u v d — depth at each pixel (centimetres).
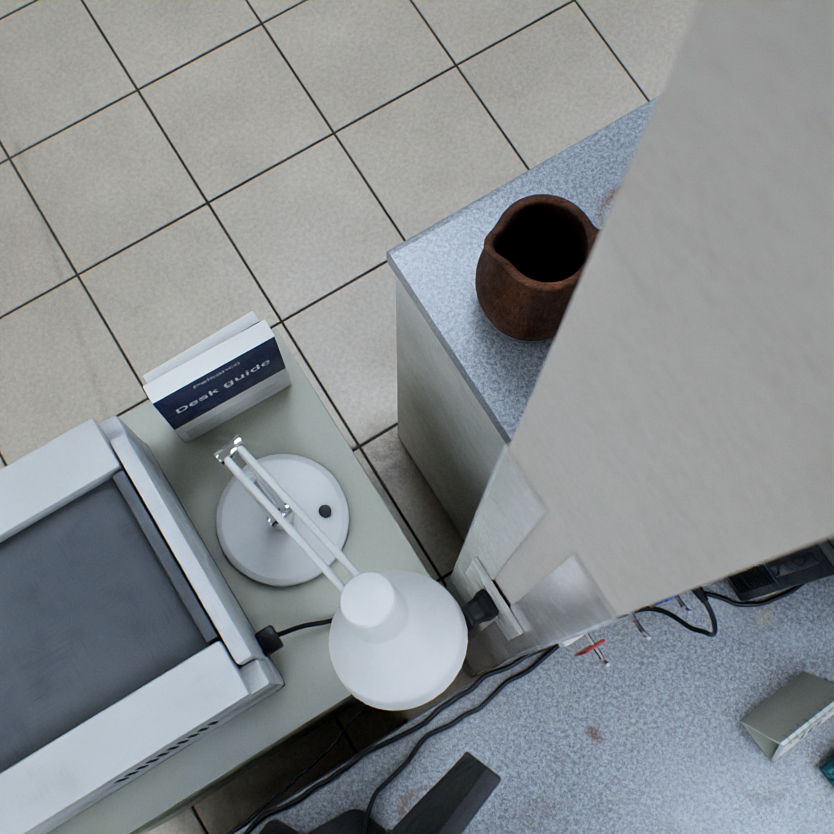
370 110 241.3
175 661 126.4
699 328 35.0
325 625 145.2
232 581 146.4
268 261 233.3
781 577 124.3
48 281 232.0
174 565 126.7
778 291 29.3
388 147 239.3
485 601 112.5
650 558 54.7
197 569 126.7
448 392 150.0
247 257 233.4
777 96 24.7
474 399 137.0
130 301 231.1
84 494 130.7
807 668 140.3
